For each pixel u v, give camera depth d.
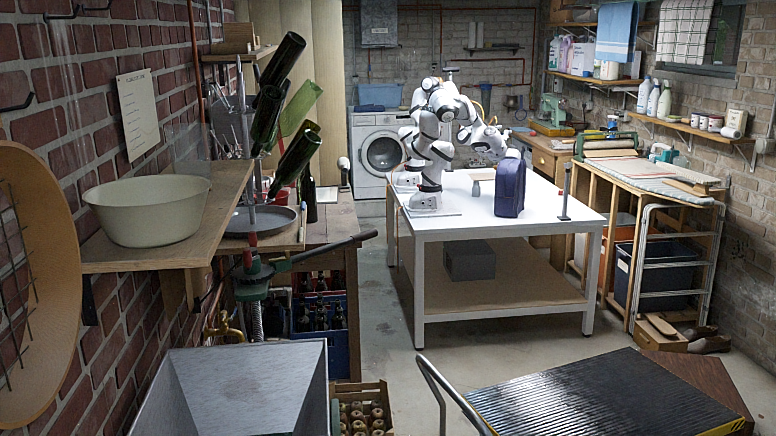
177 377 1.521
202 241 1.151
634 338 3.397
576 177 4.126
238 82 2.037
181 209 1.103
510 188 3.193
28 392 0.796
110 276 1.330
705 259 3.555
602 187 4.233
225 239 2.064
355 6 5.725
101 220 1.096
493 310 3.323
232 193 1.484
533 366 3.176
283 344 1.568
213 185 1.563
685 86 3.670
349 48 5.881
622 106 4.443
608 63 3.991
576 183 4.141
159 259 1.068
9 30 0.947
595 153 3.967
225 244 2.016
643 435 1.676
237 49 2.341
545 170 4.313
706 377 2.663
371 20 5.452
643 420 1.740
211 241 1.150
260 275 1.738
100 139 1.313
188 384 1.521
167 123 1.889
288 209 2.304
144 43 1.677
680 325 3.579
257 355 1.555
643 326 3.318
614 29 3.358
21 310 0.946
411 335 3.514
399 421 2.751
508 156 3.372
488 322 3.653
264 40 3.661
